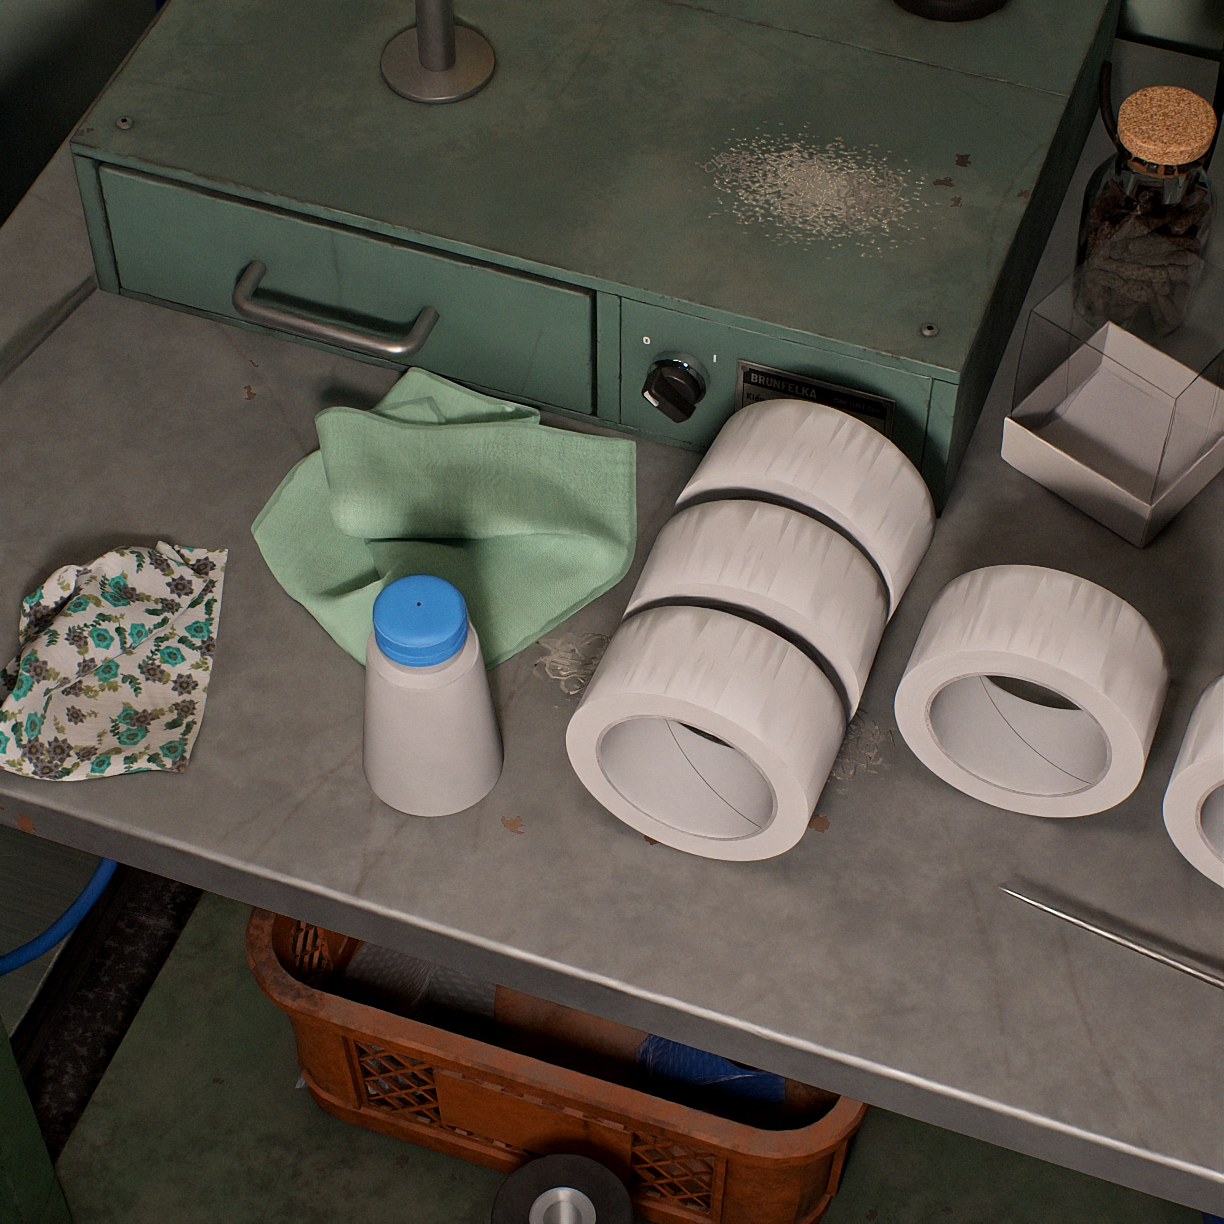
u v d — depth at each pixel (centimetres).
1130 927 115.3
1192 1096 110.4
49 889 204.2
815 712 111.9
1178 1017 112.7
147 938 210.9
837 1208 176.6
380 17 136.5
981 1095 110.5
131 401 134.0
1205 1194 109.4
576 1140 170.5
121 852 120.1
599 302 126.3
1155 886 116.6
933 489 127.8
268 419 133.3
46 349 136.2
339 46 135.1
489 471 129.3
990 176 129.3
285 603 126.2
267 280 133.2
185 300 136.6
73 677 120.9
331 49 135.0
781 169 129.5
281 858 117.5
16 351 136.1
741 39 135.4
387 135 131.1
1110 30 141.8
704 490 119.4
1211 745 110.3
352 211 127.9
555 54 134.7
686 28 135.9
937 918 115.6
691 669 110.3
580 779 116.5
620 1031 183.3
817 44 135.2
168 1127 180.3
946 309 123.9
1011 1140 111.6
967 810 119.0
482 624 125.2
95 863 205.6
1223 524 129.1
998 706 120.1
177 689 122.8
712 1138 161.0
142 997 207.7
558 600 126.1
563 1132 170.2
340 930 118.4
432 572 125.0
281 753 121.0
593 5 137.0
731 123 131.6
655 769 117.7
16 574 127.3
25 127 192.3
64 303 138.2
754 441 118.7
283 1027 184.9
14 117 191.9
